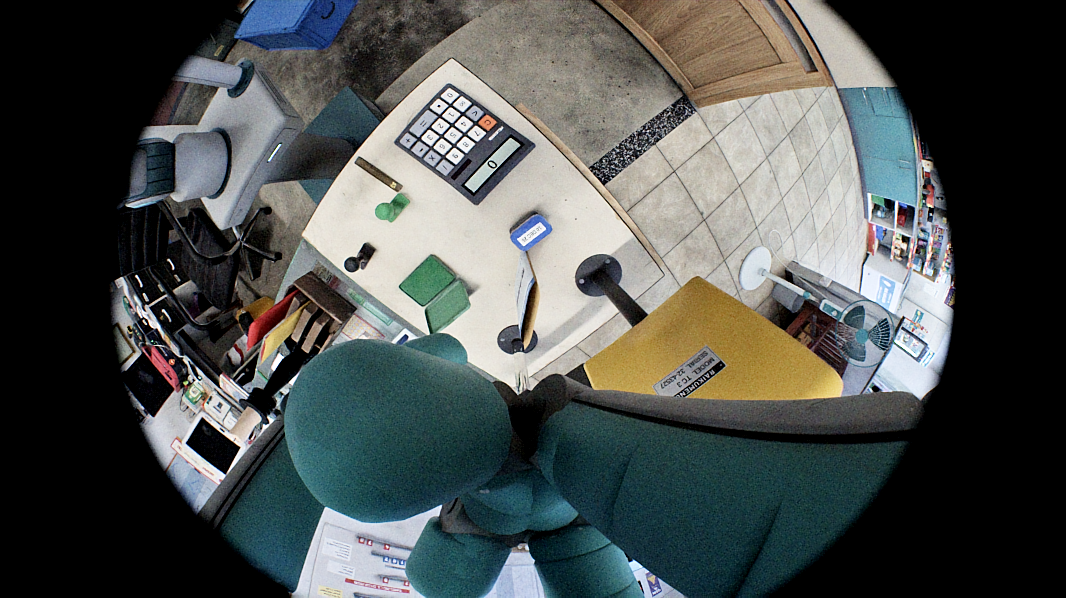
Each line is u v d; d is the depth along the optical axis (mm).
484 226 407
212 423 596
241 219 367
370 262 408
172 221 411
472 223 403
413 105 310
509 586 1138
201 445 452
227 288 777
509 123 342
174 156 135
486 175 348
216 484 433
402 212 381
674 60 818
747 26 373
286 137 312
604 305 495
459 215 395
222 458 523
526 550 1654
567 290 472
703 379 166
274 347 291
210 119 202
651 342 233
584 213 415
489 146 340
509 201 395
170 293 529
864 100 661
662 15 595
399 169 351
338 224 372
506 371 541
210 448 494
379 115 831
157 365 419
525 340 304
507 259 435
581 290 470
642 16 669
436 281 426
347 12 621
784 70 413
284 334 310
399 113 312
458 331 485
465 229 406
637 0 587
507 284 454
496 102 325
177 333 615
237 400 779
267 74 240
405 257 413
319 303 368
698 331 201
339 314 392
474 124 323
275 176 446
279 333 284
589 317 503
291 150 453
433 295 437
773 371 126
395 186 356
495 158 341
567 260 447
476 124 324
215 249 665
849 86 233
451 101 299
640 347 239
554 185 391
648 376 208
